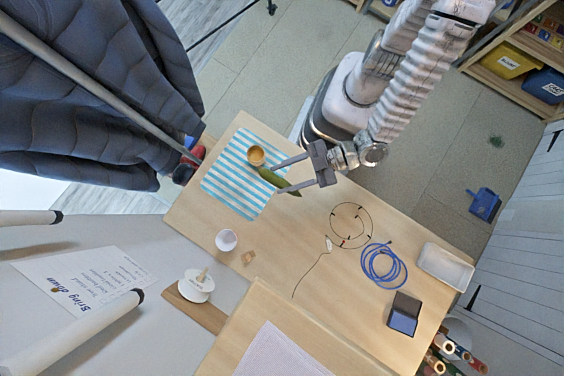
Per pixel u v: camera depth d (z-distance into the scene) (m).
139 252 0.575
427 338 0.852
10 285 0.297
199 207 0.904
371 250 0.885
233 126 0.950
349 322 0.856
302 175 0.927
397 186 1.688
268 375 0.206
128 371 0.290
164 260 0.618
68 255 0.409
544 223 1.377
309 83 1.785
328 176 0.571
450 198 1.681
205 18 1.847
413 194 1.682
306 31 1.844
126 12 0.451
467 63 1.711
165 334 0.383
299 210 0.908
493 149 1.735
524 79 1.722
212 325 0.458
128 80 0.538
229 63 1.798
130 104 0.607
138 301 0.348
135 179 0.766
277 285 0.870
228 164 0.924
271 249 0.887
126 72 0.525
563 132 1.612
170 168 0.926
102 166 0.628
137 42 0.495
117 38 0.464
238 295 0.705
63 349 0.222
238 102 1.757
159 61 0.637
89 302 0.345
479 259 1.618
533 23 1.413
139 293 0.354
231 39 1.825
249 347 0.211
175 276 0.576
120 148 0.628
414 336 0.853
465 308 1.494
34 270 0.338
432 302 0.869
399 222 0.907
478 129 1.755
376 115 0.497
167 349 0.357
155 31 0.518
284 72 1.794
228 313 0.570
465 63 1.727
